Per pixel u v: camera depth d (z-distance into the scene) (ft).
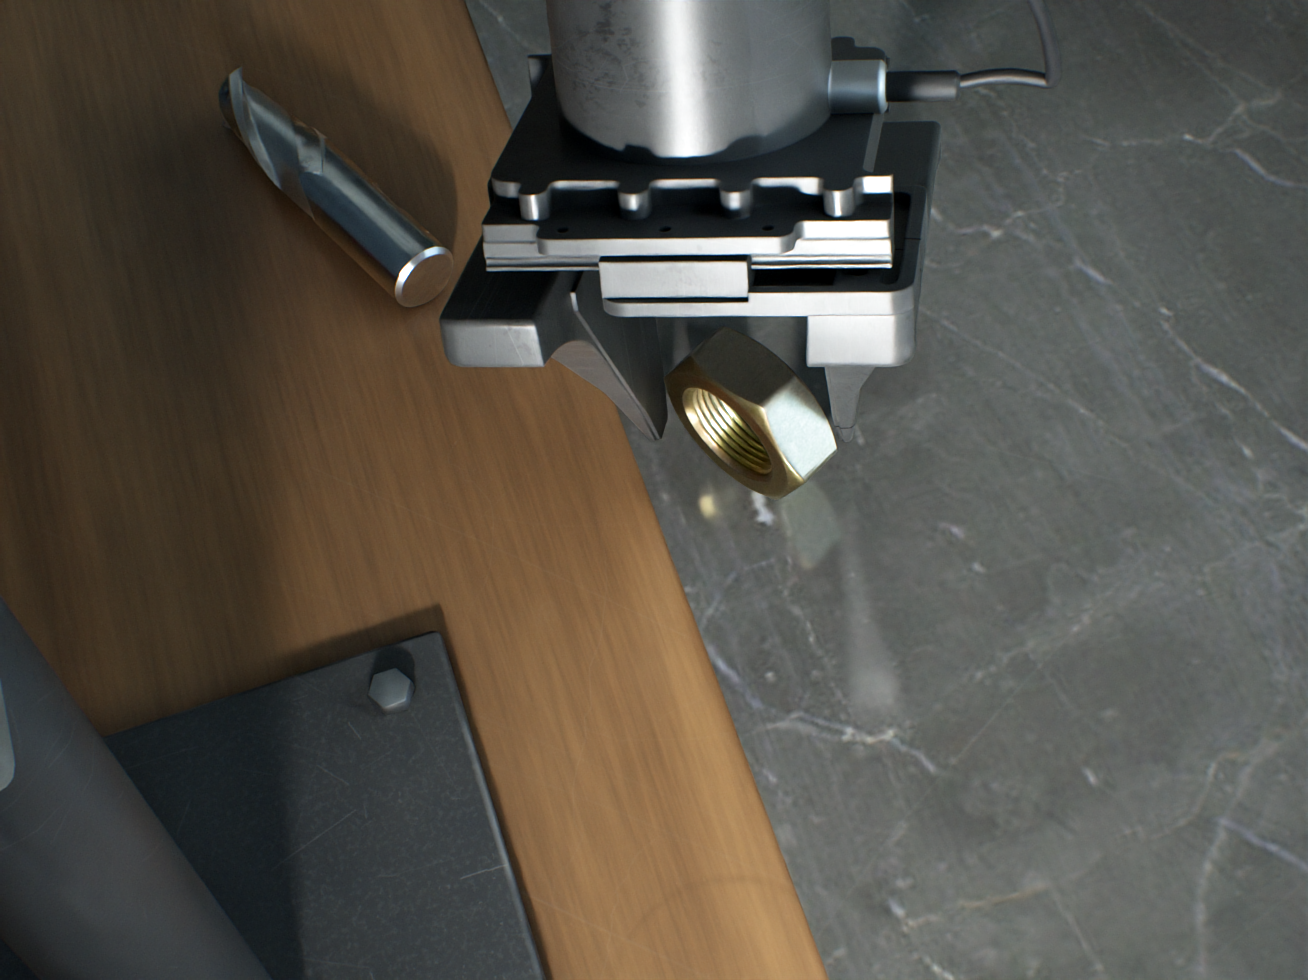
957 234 1.999
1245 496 1.837
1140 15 2.106
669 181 1.482
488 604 1.859
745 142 1.496
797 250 1.464
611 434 1.931
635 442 1.921
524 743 1.791
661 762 1.772
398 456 1.941
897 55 2.110
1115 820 1.707
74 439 1.983
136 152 2.145
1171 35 2.090
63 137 2.163
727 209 1.463
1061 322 1.941
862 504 1.868
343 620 1.864
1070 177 2.018
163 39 2.216
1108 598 1.802
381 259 1.982
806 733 1.768
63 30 2.235
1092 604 1.801
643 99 1.481
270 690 1.815
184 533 1.922
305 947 1.701
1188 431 1.873
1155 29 2.096
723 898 1.710
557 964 1.696
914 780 1.739
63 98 2.189
